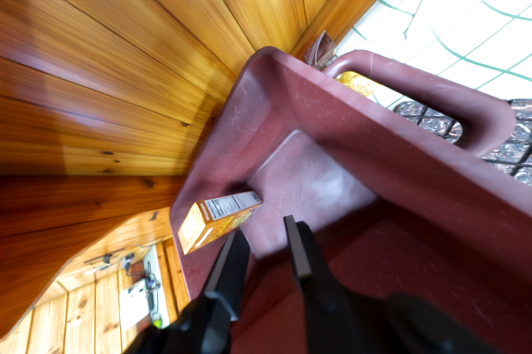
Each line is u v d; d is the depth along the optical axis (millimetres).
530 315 60
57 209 231
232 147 227
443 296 84
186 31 189
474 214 69
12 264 177
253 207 303
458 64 159
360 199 217
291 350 120
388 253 139
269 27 238
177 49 200
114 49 170
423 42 176
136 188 340
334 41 244
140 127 264
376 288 116
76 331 877
